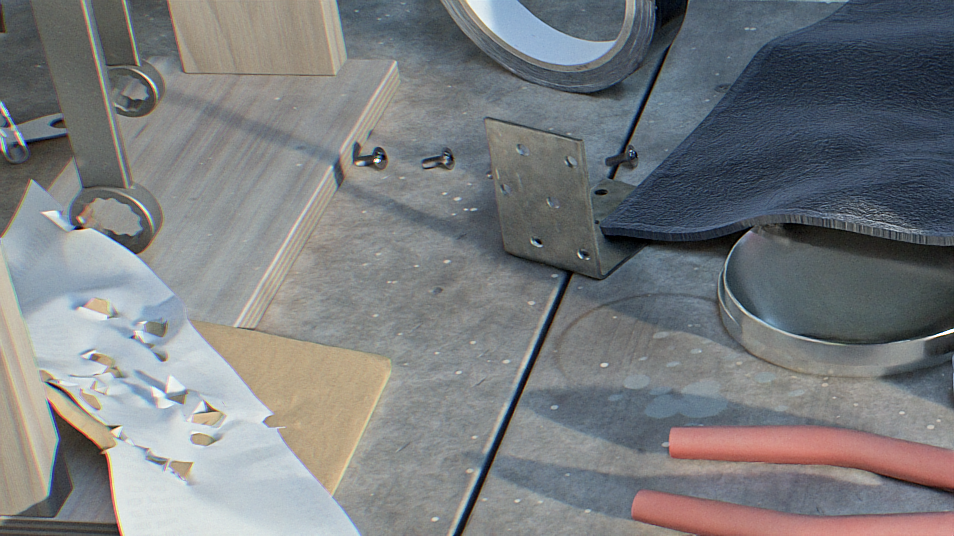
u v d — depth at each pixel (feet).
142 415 2.765
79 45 2.898
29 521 2.677
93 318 2.915
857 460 2.739
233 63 3.466
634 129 3.430
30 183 3.076
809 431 2.754
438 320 3.032
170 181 3.245
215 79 3.469
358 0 3.741
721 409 2.865
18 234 3.086
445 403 2.891
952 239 2.967
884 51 3.448
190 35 3.448
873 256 2.995
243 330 2.943
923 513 2.631
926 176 3.116
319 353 2.933
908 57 3.436
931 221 3.016
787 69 3.431
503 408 2.881
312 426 2.827
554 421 2.856
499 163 3.055
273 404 2.847
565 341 2.987
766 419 2.846
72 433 2.798
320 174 3.247
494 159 3.055
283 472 2.751
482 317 3.034
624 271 3.108
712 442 2.758
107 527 2.670
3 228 3.240
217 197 3.208
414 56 3.589
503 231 3.115
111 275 3.019
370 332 3.016
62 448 2.775
